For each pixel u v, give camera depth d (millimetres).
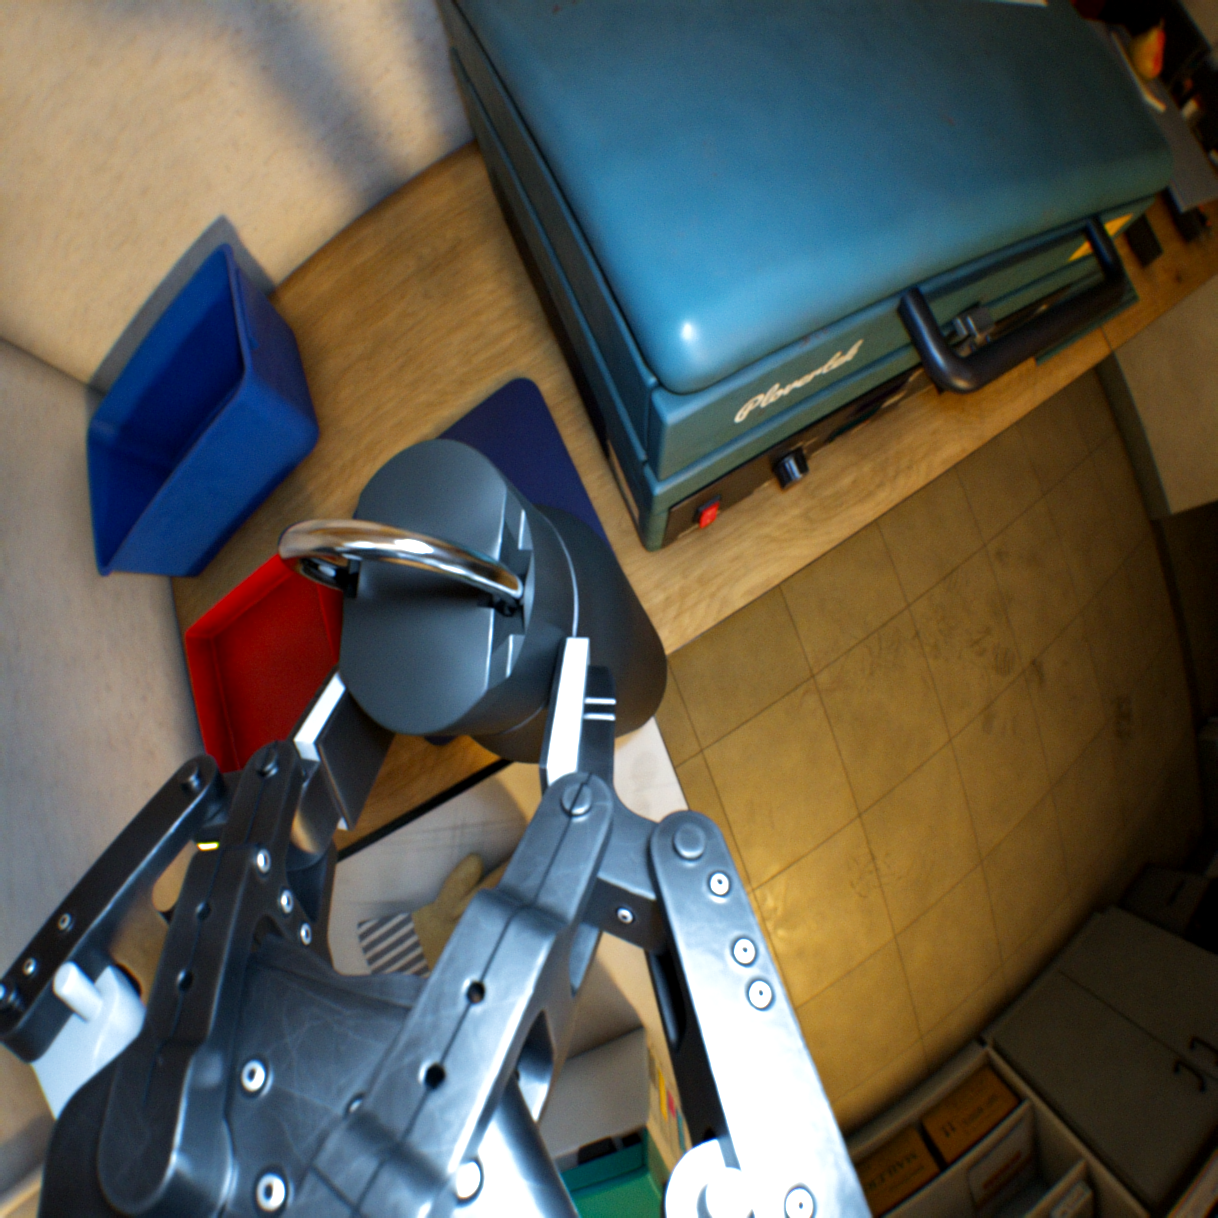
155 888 362
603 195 182
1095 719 1238
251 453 432
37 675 287
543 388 495
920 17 176
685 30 182
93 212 277
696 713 1349
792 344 209
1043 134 167
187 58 244
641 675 180
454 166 524
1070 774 1238
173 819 63
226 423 375
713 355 181
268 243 476
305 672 492
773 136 175
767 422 285
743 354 187
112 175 268
